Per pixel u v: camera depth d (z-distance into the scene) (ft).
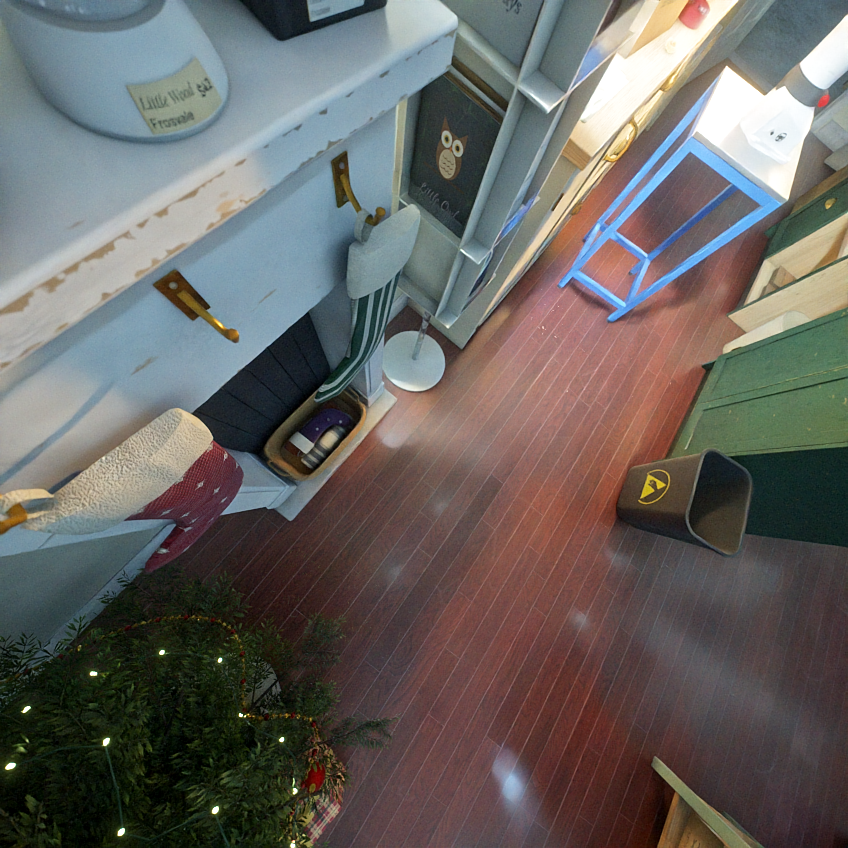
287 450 3.585
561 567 4.331
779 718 4.548
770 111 3.014
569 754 3.832
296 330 2.574
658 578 4.618
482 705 3.742
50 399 0.754
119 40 0.462
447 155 1.489
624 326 5.557
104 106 0.505
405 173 1.676
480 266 1.985
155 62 0.495
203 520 1.713
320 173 0.965
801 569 5.230
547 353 5.068
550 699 3.923
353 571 3.755
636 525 4.528
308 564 3.668
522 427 4.675
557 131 1.582
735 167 3.107
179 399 1.119
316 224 1.098
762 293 5.996
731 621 4.726
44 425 0.784
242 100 0.619
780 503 3.992
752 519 4.564
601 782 3.841
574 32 0.982
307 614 3.556
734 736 4.340
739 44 8.816
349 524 3.860
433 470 4.238
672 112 7.352
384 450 4.153
